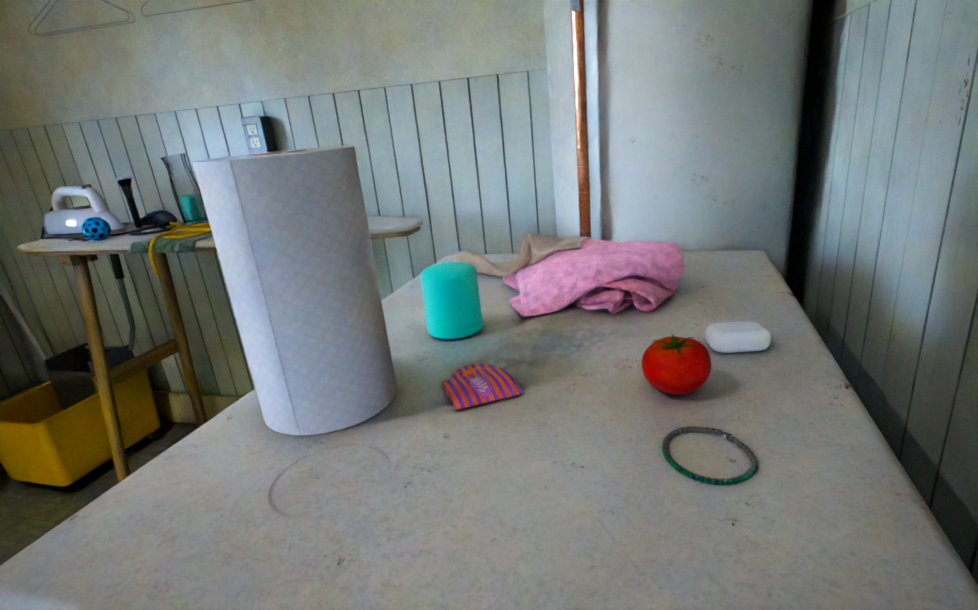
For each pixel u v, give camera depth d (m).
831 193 0.936
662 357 0.461
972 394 0.496
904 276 0.642
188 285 2.022
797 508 0.337
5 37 1.844
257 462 0.436
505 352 0.597
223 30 1.625
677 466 0.380
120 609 0.308
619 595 0.288
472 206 1.613
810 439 0.402
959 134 0.525
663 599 0.284
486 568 0.313
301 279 0.422
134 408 2.052
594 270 0.697
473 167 1.570
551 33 1.035
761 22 0.869
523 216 1.583
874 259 0.738
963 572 0.285
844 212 0.866
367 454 0.433
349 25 1.519
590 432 0.435
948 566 0.288
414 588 0.304
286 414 0.463
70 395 2.008
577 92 0.940
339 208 0.429
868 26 0.774
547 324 0.661
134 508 0.394
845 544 0.308
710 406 0.457
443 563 0.320
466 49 1.459
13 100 1.931
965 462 0.506
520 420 0.462
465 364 0.576
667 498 0.356
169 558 0.343
